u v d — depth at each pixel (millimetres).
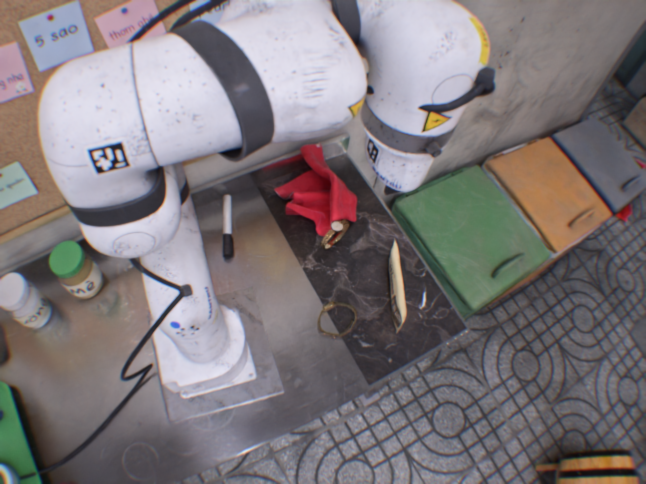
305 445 1352
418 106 272
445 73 247
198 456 617
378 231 844
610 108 2420
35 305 651
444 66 243
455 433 1392
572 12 895
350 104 242
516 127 1323
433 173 1300
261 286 772
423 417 1419
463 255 1081
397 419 1412
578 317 1641
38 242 698
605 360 1544
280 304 757
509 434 1391
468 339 1574
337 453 1344
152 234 288
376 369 708
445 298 781
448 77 250
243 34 217
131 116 205
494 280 1050
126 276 762
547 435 1387
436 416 1422
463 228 1123
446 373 1503
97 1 413
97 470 585
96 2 413
